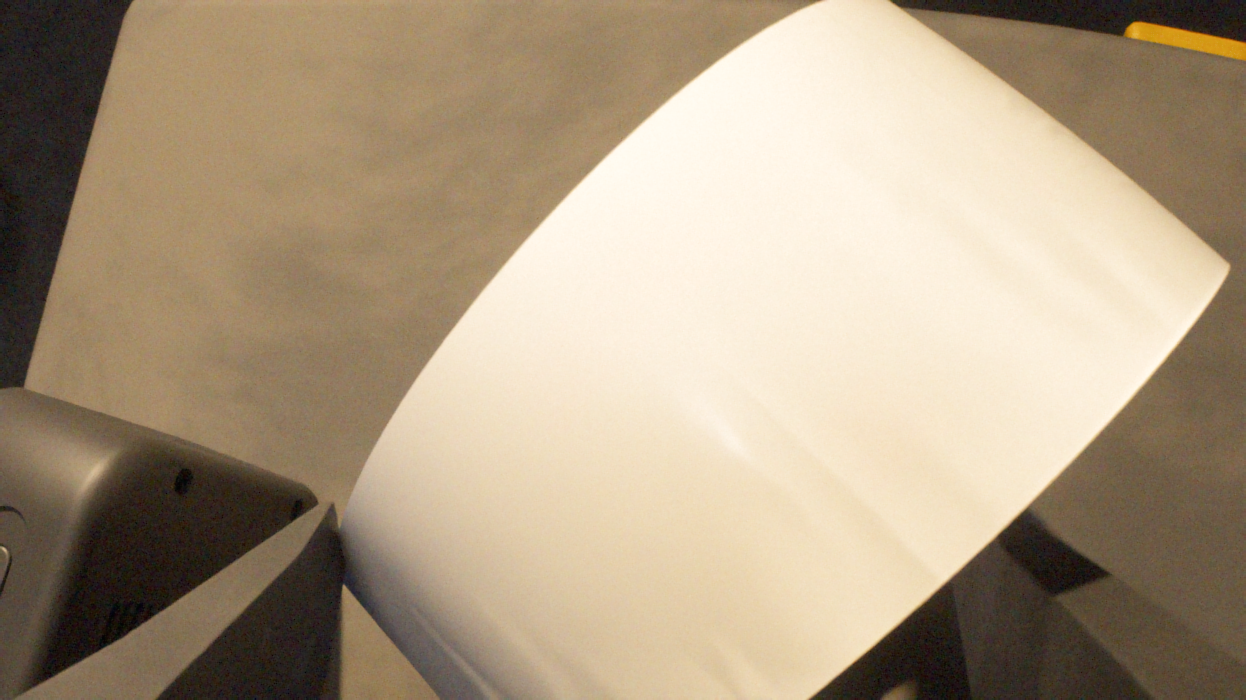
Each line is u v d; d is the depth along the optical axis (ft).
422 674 0.438
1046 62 0.501
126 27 0.862
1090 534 0.480
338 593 0.423
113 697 0.304
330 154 0.746
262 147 0.778
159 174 0.827
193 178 0.809
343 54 0.747
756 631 0.281
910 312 0.263
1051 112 0.500
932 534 0.252
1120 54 0.479
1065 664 0.247
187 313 0.801
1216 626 0.441
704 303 0.289
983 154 0.275
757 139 0.291
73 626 0.501
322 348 0.737
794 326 0.276
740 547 0.282
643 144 0.304
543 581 0.330
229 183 0.791
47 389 0.869
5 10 4.369
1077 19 2.282
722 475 0.284
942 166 0.274
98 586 0.506
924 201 0.271
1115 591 0.246
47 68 4.201
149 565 0.537
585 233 0.309
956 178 0.272
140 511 0.512
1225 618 0.438
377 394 0.711
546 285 0.315
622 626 0.311
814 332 0.273
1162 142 0.466
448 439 0.346
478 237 0.681
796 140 0.287
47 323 0.877
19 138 4.246
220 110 0.801
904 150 0.278
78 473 0.493
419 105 0.712
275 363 0.756
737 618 0.284
